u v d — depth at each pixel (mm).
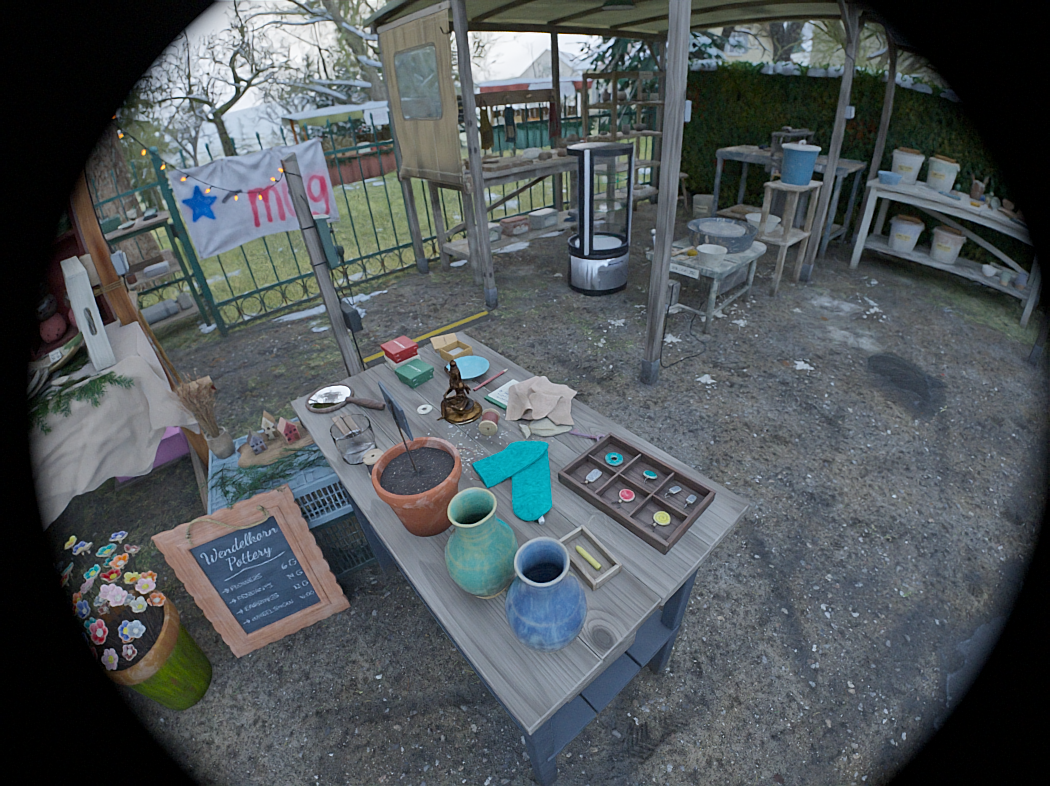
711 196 5034
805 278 3516
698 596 1458
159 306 3287
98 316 1193
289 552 1321
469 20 3384
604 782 1045
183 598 1496
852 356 2606
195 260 2914
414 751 1119
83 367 1288
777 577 1486
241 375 2780
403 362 1229
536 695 573
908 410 2164
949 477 1777
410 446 812
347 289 3851
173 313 3289
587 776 1059
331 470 1373
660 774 1050
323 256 2056
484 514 668
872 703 1118
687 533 772
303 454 1363
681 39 1516
